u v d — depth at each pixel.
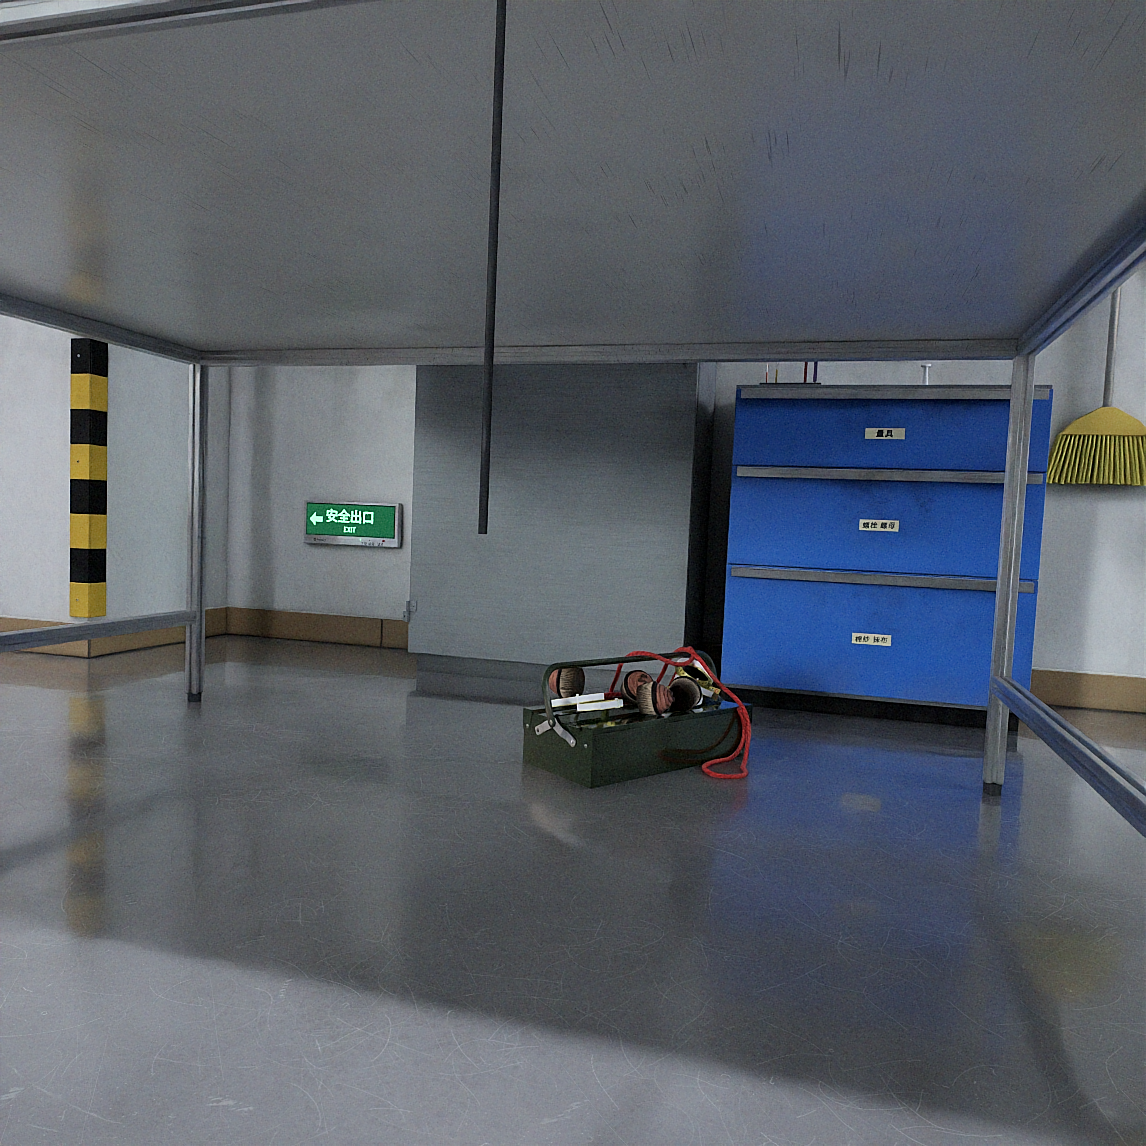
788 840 1.300
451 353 1.826
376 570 2.991
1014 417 1.533
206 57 0.686
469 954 0.921
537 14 0.608
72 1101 0.670
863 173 0.853
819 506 2.150
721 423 2.656
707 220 1.003
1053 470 2.368
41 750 1.601
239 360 1.962
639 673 1.704
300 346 1.882
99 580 2.572
